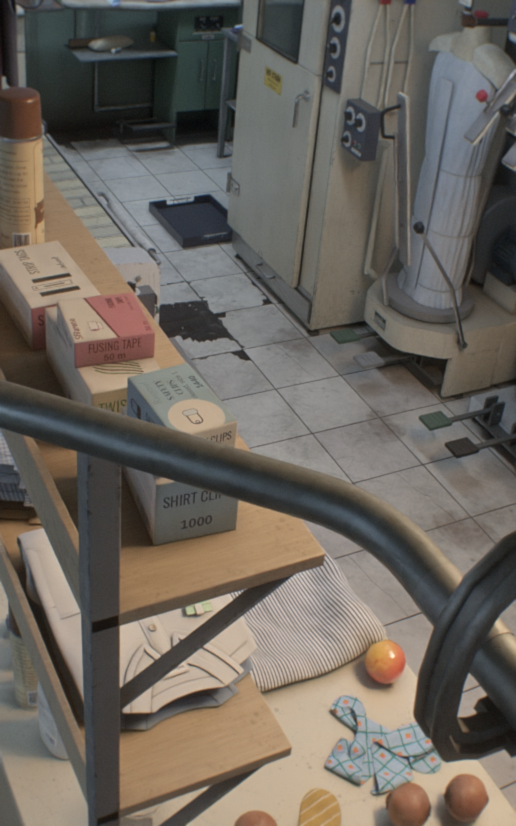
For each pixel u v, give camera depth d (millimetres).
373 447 3990
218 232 5427
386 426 4115
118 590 885
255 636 1880
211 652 1220
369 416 4161
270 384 4288
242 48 4581
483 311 4266
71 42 5954
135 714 1172
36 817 1563
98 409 706
